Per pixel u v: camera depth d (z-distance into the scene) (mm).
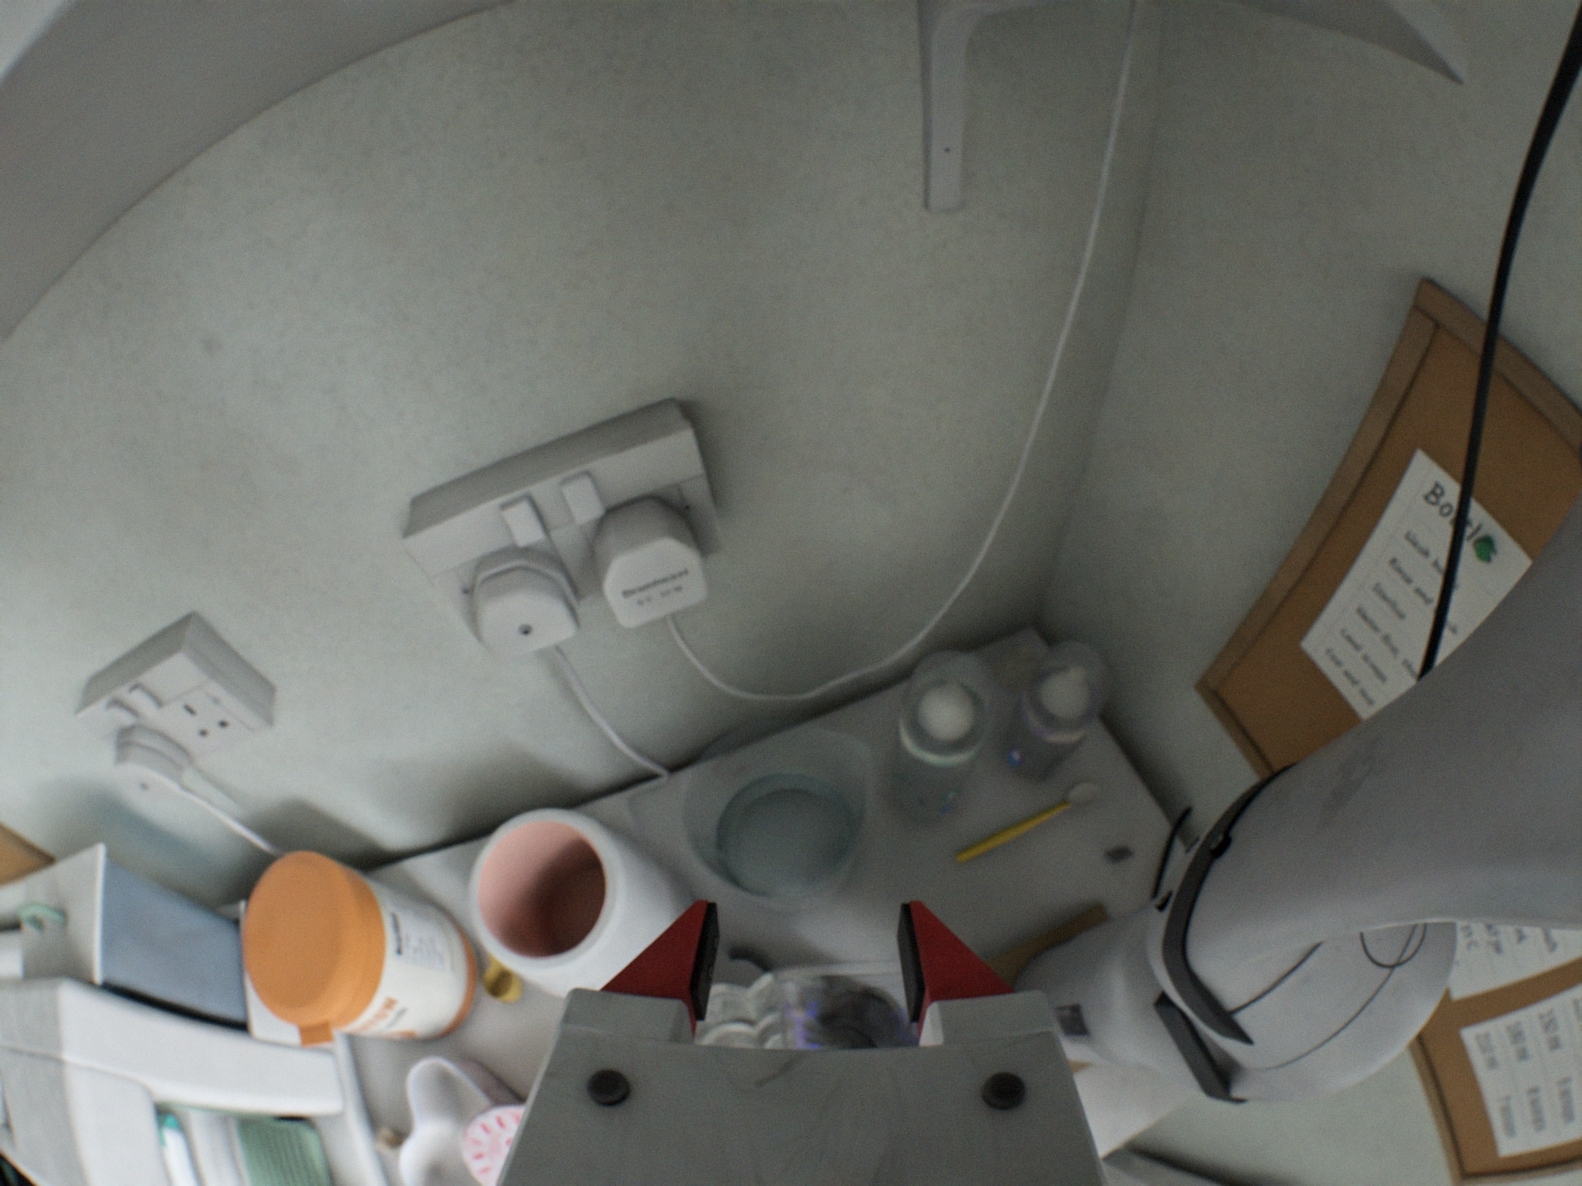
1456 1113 105
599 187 203
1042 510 479
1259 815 135
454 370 234
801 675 520
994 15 184
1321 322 210
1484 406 110
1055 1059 67
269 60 69
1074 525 503
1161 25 193
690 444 274
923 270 283
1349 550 231
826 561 423
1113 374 386
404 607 312
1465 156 86
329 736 357
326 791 397
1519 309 96
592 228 215
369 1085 334
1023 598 575
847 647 515
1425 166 109
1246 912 110
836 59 190
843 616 479
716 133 202
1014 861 438
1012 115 228
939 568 481
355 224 170
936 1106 62
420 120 153
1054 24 191
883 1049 74
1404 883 62
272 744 338
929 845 457
